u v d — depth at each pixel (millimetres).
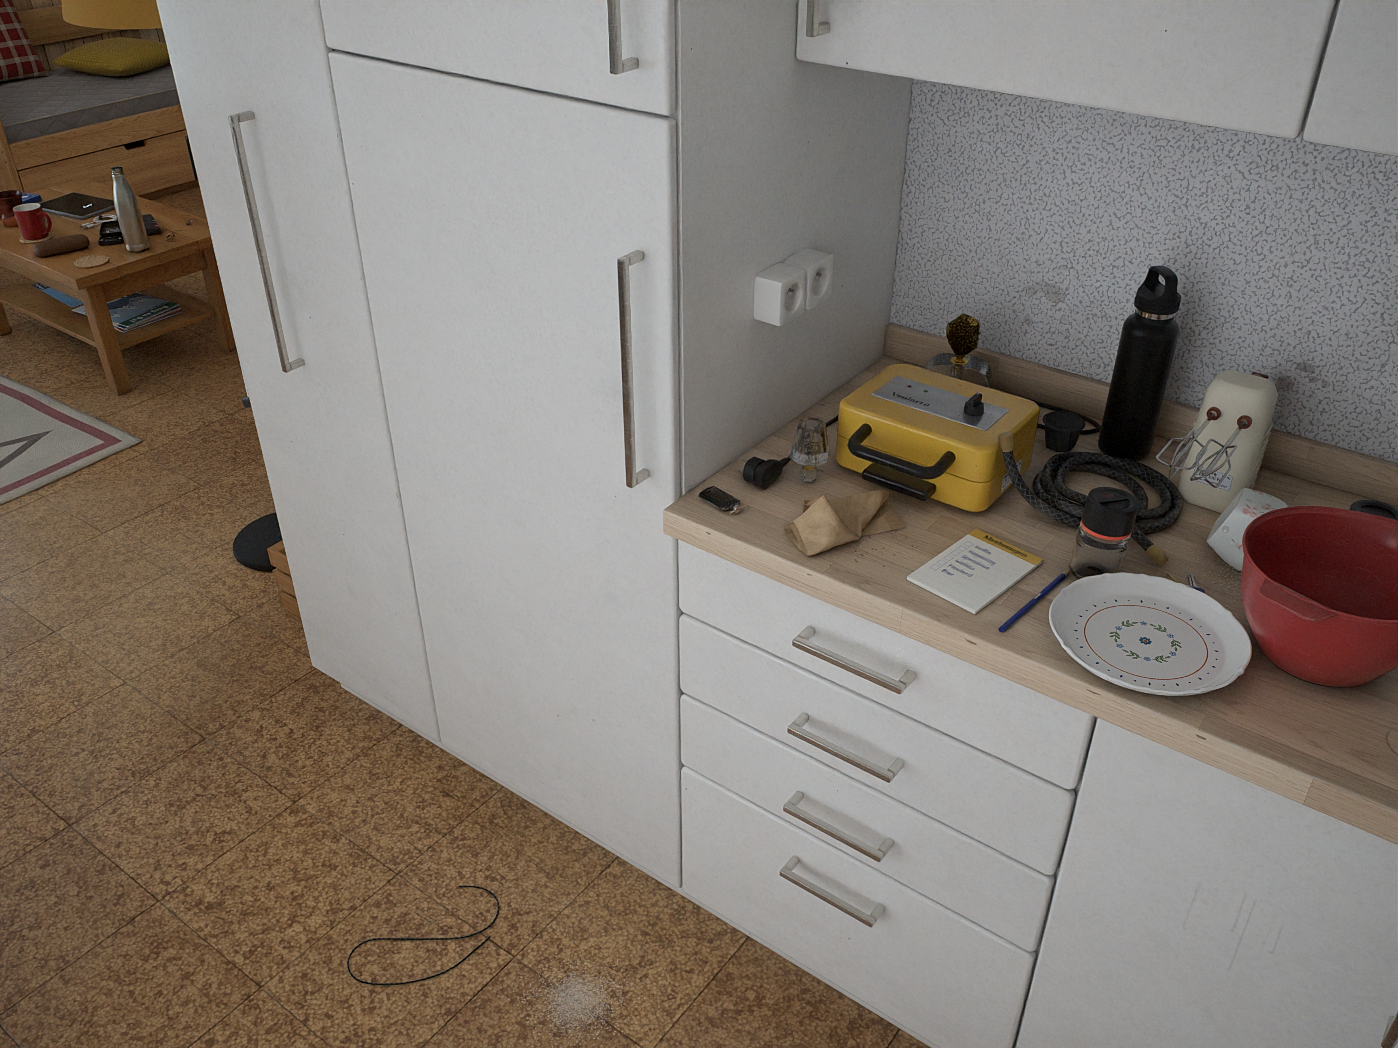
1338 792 1170
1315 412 1621
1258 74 1182
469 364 1750
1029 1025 1654
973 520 1567
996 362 1862
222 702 2608
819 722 1636
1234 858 1318
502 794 2381
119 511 3252
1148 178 1616
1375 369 1550
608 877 2208
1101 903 1469
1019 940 1589
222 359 4046
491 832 2298
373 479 2056
